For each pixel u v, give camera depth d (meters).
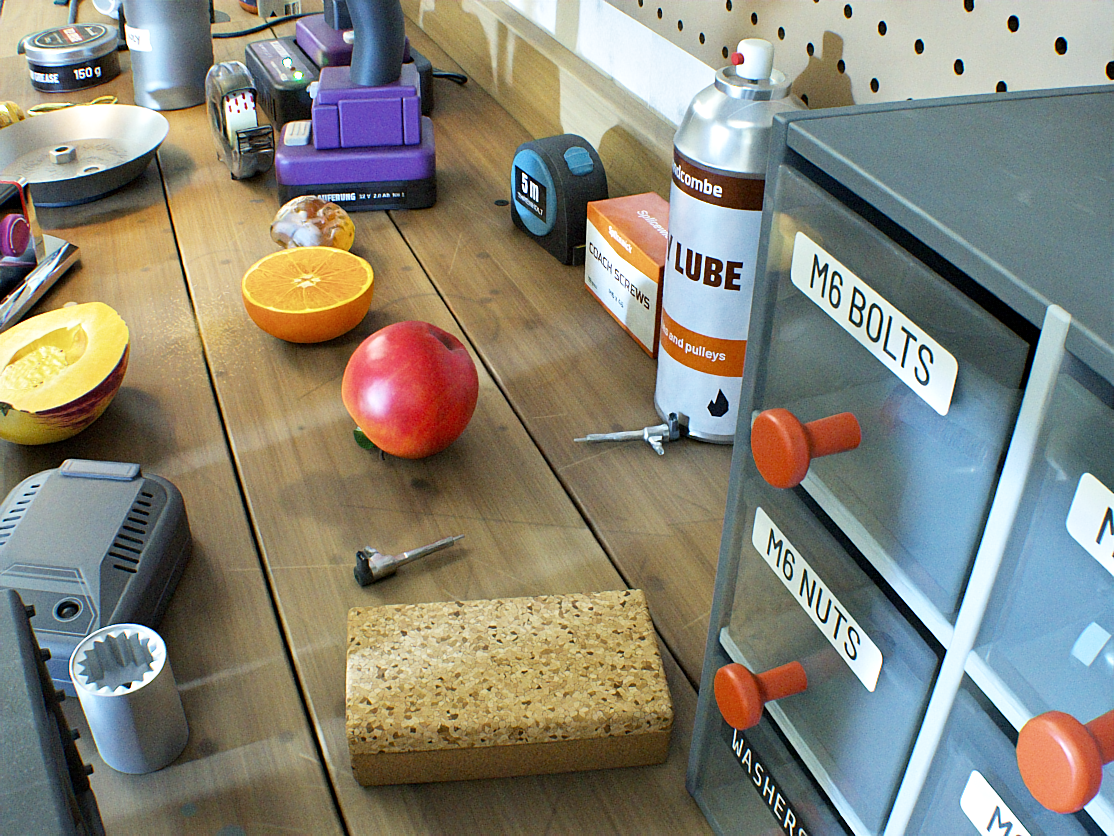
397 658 0.402
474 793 0.389
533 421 0.573
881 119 0.260
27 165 0.803
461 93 0.961
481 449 0.553
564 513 0.515
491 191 0.796
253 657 0.438
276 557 0.486
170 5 0.879
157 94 0.917
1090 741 0.170
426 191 0.781
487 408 0.581
